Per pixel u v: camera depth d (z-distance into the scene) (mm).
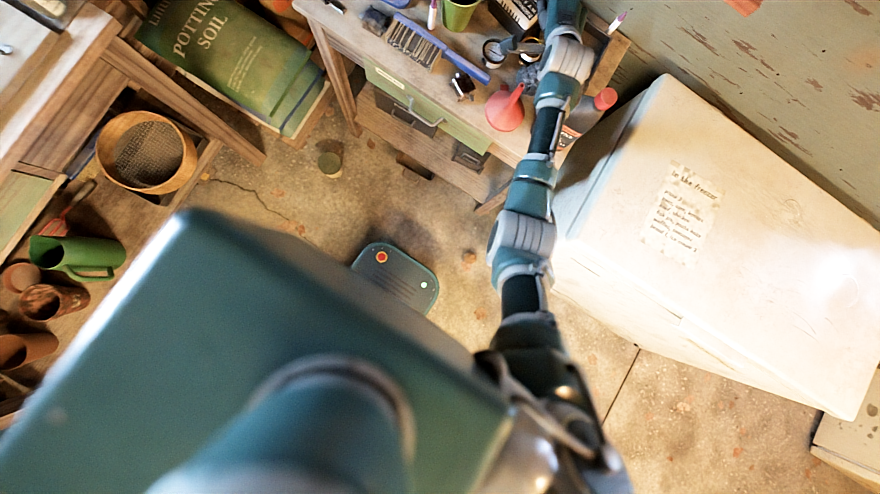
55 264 1073
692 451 1791
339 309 149
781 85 820
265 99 1195
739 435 1838
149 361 137
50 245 1063
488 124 838
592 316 1617
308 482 72
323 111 1515
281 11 1265
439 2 829
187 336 139
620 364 1743
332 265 235
